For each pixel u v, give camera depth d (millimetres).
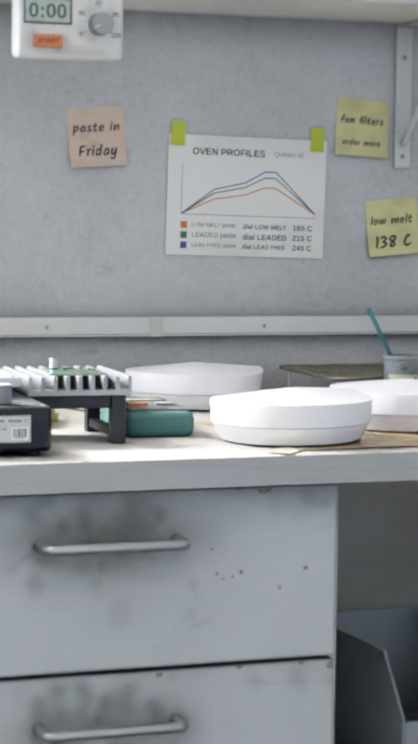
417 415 1910
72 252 2328
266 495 1769
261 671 1783
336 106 2425
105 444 1811
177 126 2356
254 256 2404
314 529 1788
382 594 2450
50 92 2302
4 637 1698
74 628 1719
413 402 1909
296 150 2411
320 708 1806
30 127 2297
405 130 2456
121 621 1733
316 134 2417
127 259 2352
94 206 2332
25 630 1704
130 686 1741
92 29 2077
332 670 1807
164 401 1920
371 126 2443
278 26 2390
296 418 1782
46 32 2069
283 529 1778
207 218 2379
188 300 2382
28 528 1697
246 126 2388
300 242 2423
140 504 1729
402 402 1910
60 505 1705
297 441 1791
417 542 2460
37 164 2304
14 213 2300
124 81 2331
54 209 2316
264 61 2388
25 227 2306
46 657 1712
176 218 2366
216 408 1830
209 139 2371
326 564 1795
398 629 2155
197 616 1757
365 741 1980
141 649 1742
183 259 2376
